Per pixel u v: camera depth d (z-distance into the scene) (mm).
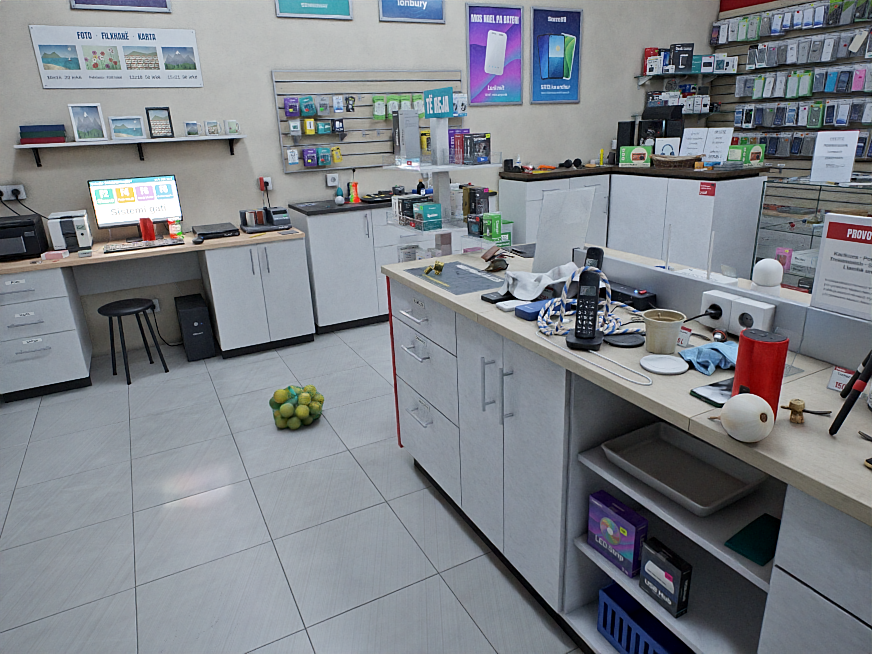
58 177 3616
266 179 4150
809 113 5082
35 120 3487
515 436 1645
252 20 3874
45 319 3265
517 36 4789
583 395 1416
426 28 4428
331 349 3943
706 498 1265
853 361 1195
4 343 3206
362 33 4222
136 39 3604
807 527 904
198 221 4057
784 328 1314
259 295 3784
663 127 4922
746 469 1316
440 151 2581
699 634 1246
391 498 2340
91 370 3763
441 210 2663
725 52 5727
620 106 5483
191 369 3710
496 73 4793
